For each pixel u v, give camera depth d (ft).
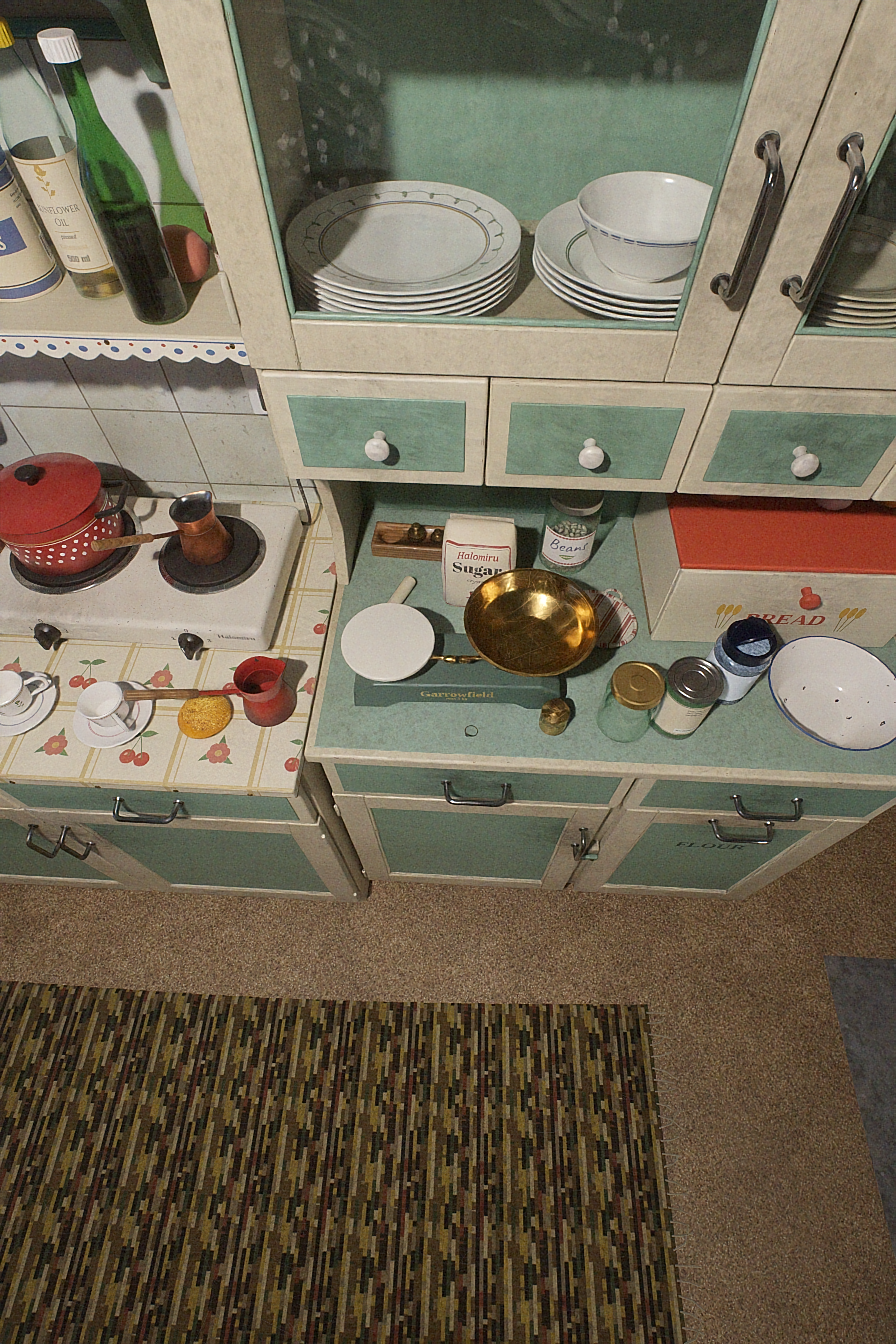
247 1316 4.008
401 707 3.171
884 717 2.963
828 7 1.321
